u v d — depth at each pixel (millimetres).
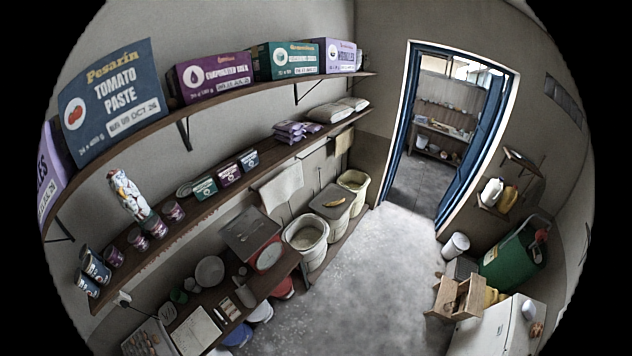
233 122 736
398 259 1706
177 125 518
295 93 975
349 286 1524
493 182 984
